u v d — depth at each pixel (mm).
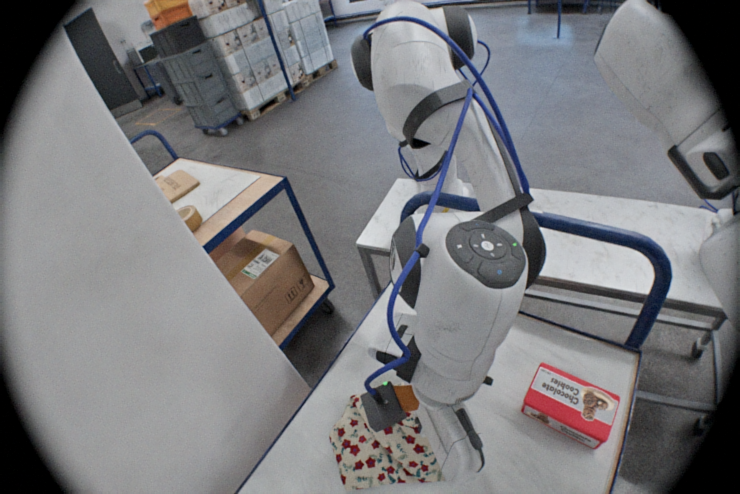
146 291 403
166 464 482
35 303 300
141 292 398
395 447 489
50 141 280
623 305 1466
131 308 391
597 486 418
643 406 1150
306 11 4663
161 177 1524
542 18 5403
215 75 3932
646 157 2168
